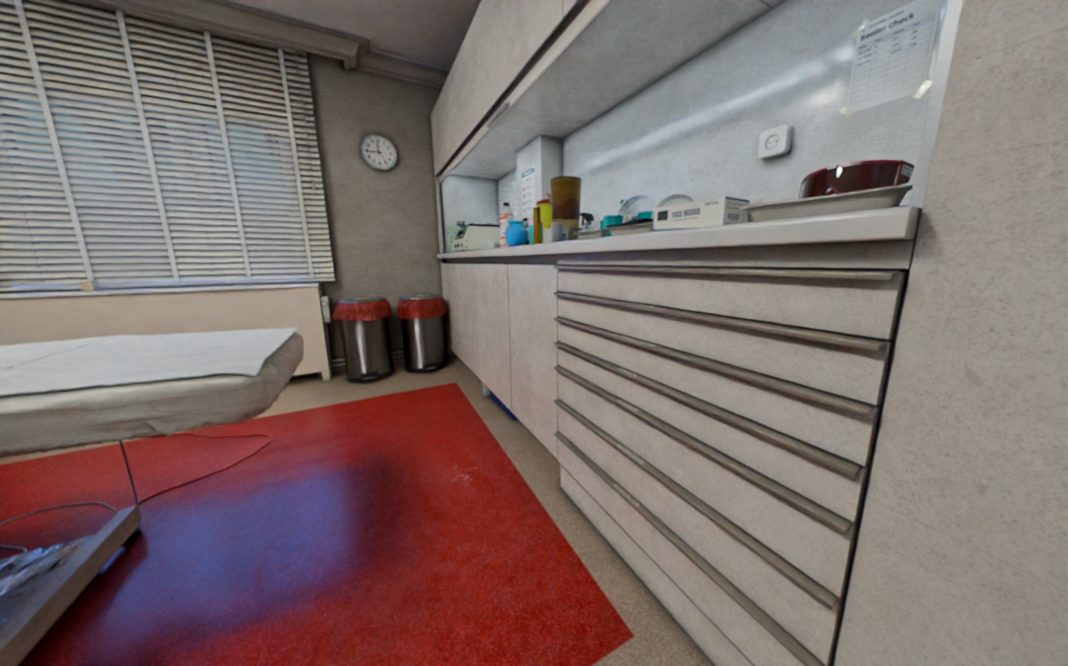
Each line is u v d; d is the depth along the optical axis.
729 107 1.163
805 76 0.962
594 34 1.126
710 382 0.685
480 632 0.829
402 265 2.905
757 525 0.626
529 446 1.655
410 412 2.040
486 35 1.565
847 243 0.476
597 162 1.826
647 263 0.819
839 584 0.518
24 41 1.762
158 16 1.960
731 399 0.648
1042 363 0.345
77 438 0.662
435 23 2.214
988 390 0.378
